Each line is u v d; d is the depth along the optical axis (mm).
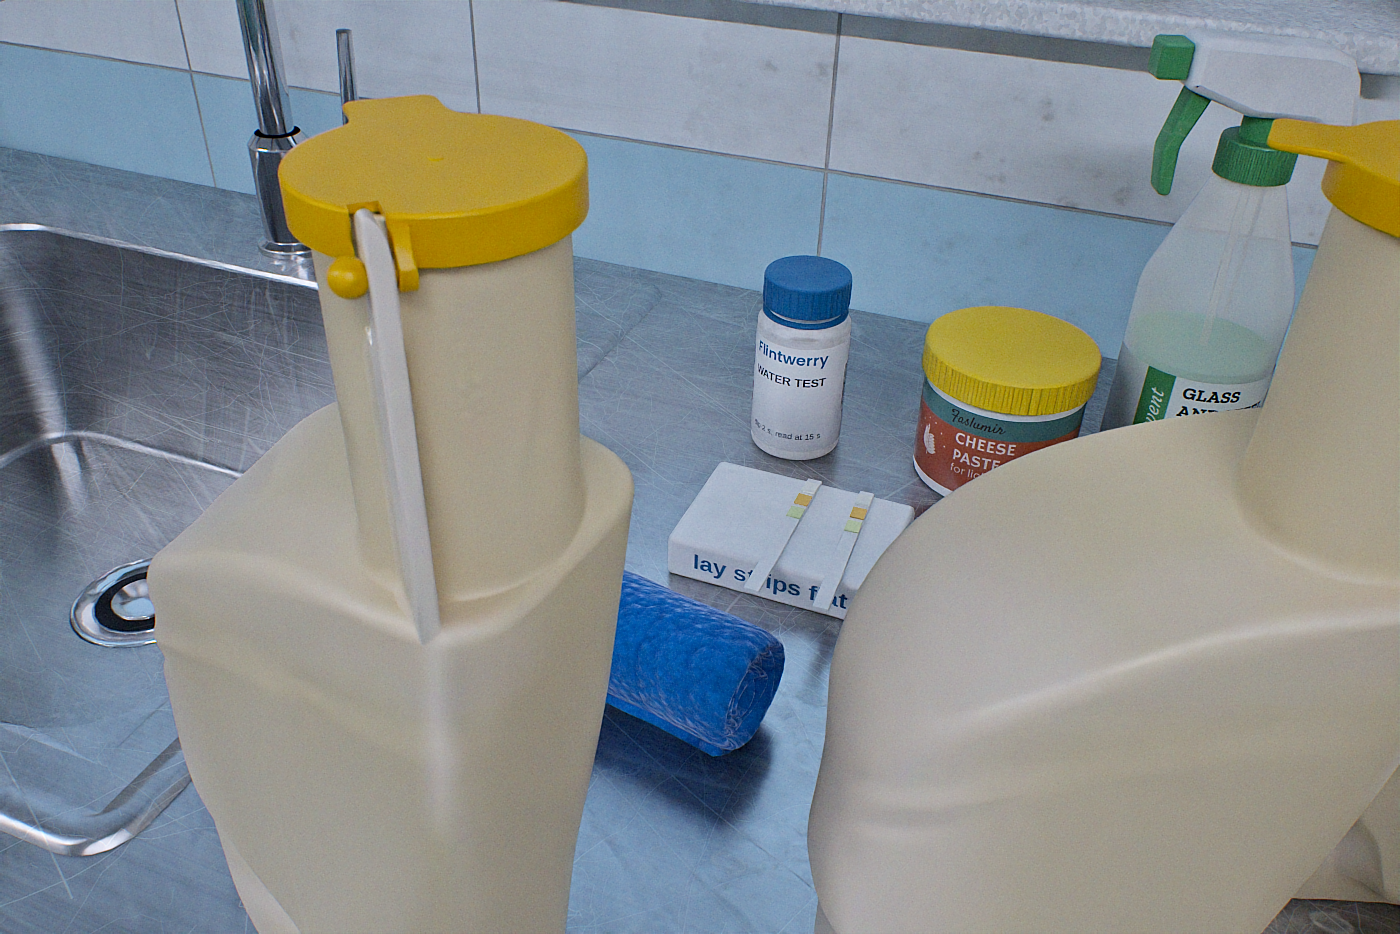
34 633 741
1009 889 274
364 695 243
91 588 776
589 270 804
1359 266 220
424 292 193
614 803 428
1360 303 221
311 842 292
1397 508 232
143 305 847
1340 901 400
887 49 680
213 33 853
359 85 829
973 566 271
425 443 210
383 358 188
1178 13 599
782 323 578
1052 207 692
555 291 207
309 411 834
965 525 279
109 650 730
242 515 270
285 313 800
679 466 613
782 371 589
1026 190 693
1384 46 567
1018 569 265
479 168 200
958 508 282
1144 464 273
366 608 229
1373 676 244
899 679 270
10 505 853
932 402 579
